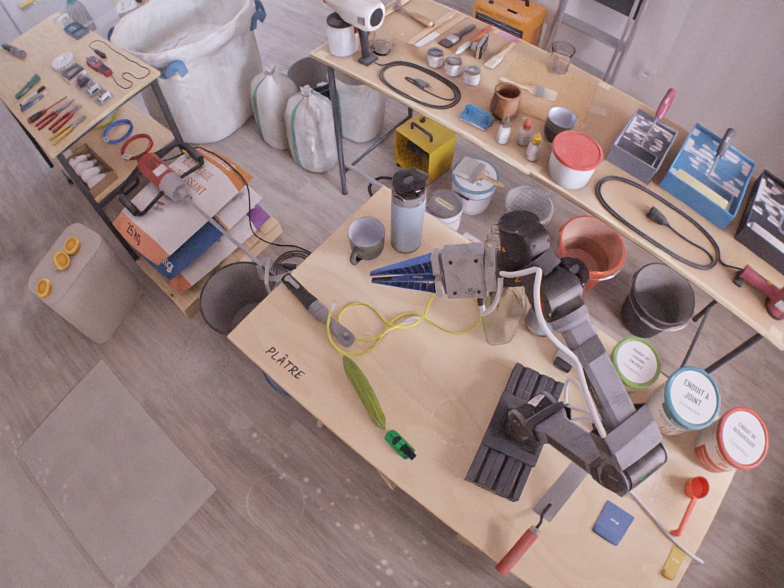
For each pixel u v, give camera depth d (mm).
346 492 1725
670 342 1982
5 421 1806
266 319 1193
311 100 2083
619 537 941
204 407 1869
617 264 1912
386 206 1348
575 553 933
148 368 1942
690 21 2015
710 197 1270
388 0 3180
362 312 1200
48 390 1883
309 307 1171
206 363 1955
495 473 981
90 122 1550
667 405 956
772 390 1858
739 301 1182
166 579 1551
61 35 1867
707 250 1258
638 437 607
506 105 1408
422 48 1653
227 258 2085
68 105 1597
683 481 992
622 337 1997
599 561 921
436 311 1201
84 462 1750
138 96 2752
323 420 1078
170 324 2036
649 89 2475
